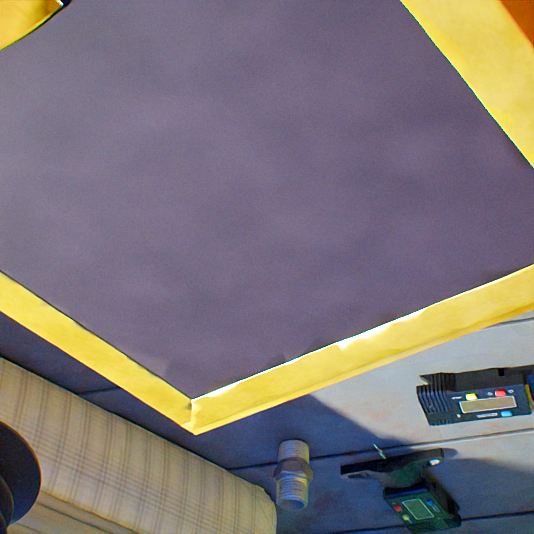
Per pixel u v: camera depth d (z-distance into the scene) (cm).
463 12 31.2
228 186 38.0
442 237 39.6
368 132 35.5
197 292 43.2
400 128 35.2
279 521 77.0
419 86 33.7
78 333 46.1
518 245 39.8
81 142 36.5
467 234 39.4
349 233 39.7
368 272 41.6
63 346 47.0
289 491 64.5
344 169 37.0
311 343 45.8
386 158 36.4
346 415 64.2
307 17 31.7
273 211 38.9
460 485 70.9
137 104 35.0
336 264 41.3
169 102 34.8
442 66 33.0
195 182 37.9
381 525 76.6
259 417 64.9
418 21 31.6
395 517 75.4
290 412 64.3
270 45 32.7
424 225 39.1
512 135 35.2
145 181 38.0
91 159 37.2
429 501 69.0
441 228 39.2
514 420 63.6
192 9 31.7
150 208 39.2
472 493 71.7
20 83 34.5
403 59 32.8
